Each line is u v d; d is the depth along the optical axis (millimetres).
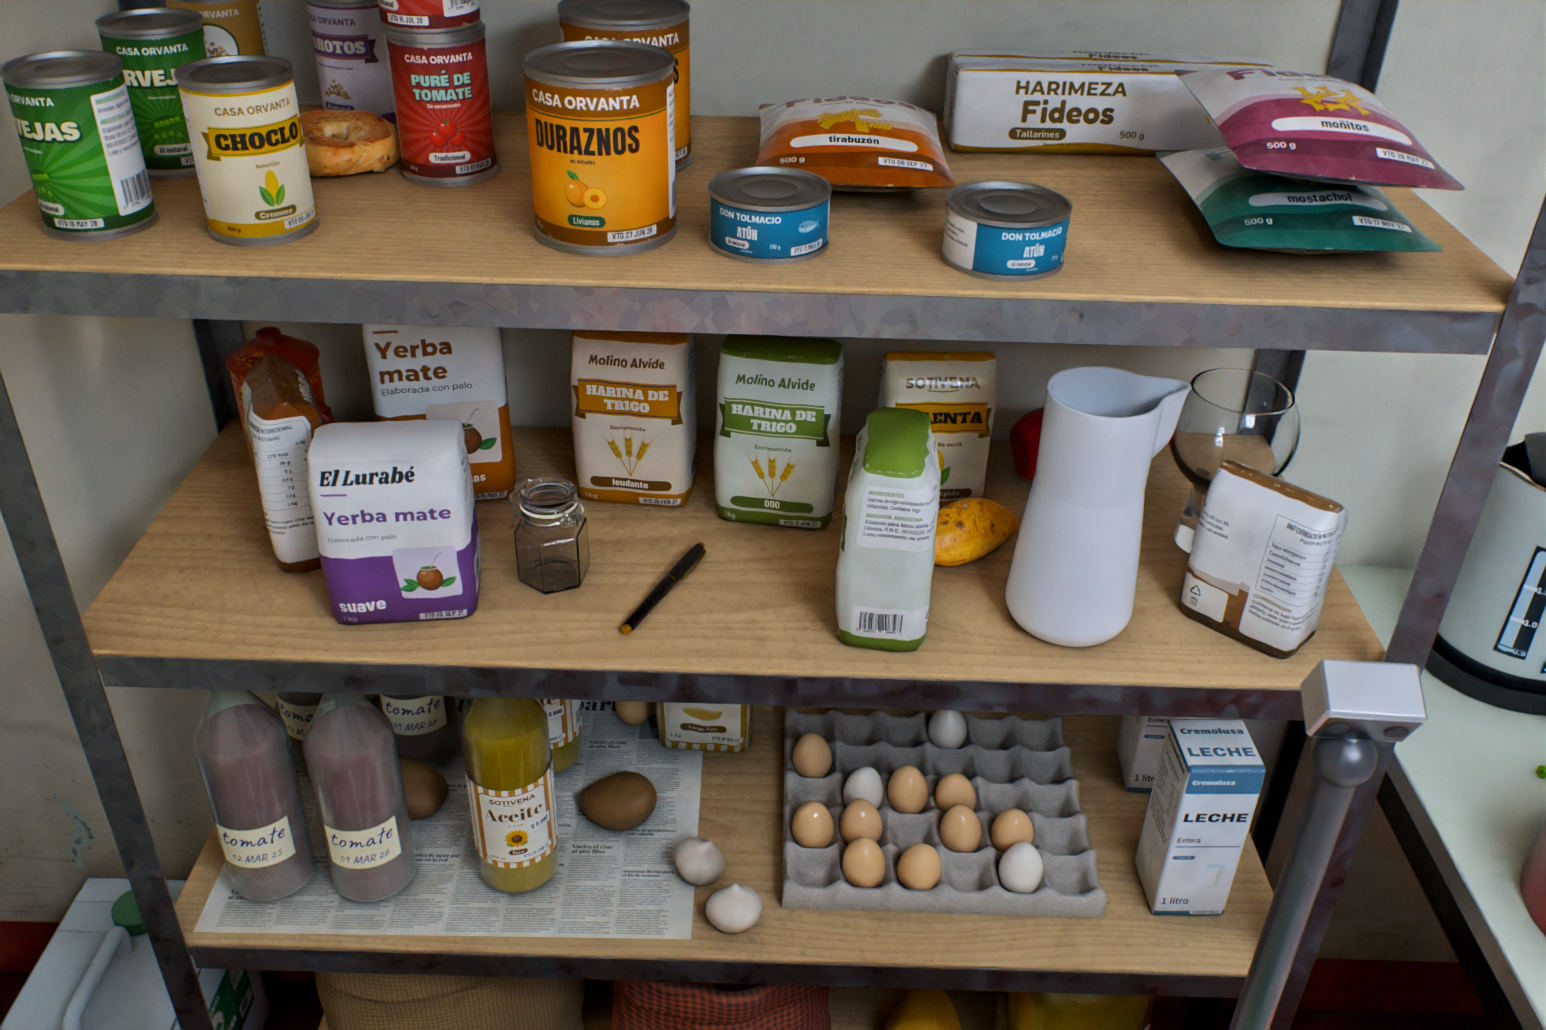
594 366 1156
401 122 989
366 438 1019
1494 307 858
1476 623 1226
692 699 1046
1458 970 1793
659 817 1360
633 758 1432
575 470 1277
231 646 1040
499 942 1224
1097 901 1252
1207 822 1199
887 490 973
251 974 1728
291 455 1064
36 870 1731
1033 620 1052
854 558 1008
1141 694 1036
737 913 1215
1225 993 1229
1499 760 1169
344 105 1091
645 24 966
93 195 880
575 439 1198
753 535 1189
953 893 1254
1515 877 1055
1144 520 1226
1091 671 1039
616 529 1192
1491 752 1178
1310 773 1602
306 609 1083
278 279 859
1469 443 909
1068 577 1020
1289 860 626
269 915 1243
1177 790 1195
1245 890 1297
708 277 867
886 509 982
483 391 1161
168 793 1652
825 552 1169
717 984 1458
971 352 1172
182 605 1083
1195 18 1134
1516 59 1148
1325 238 871
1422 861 1185
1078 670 1040
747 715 1414
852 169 950
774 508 1188
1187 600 1093
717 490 1195
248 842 1204
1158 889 1249
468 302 866
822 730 1462
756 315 867
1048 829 1337
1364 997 1827
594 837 1335
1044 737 1462
